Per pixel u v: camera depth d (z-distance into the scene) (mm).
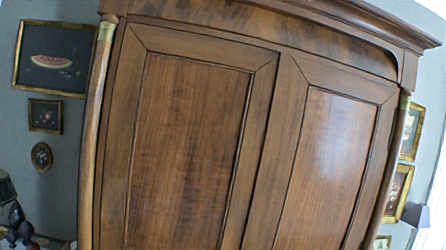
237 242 1106
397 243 2061
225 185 1074
